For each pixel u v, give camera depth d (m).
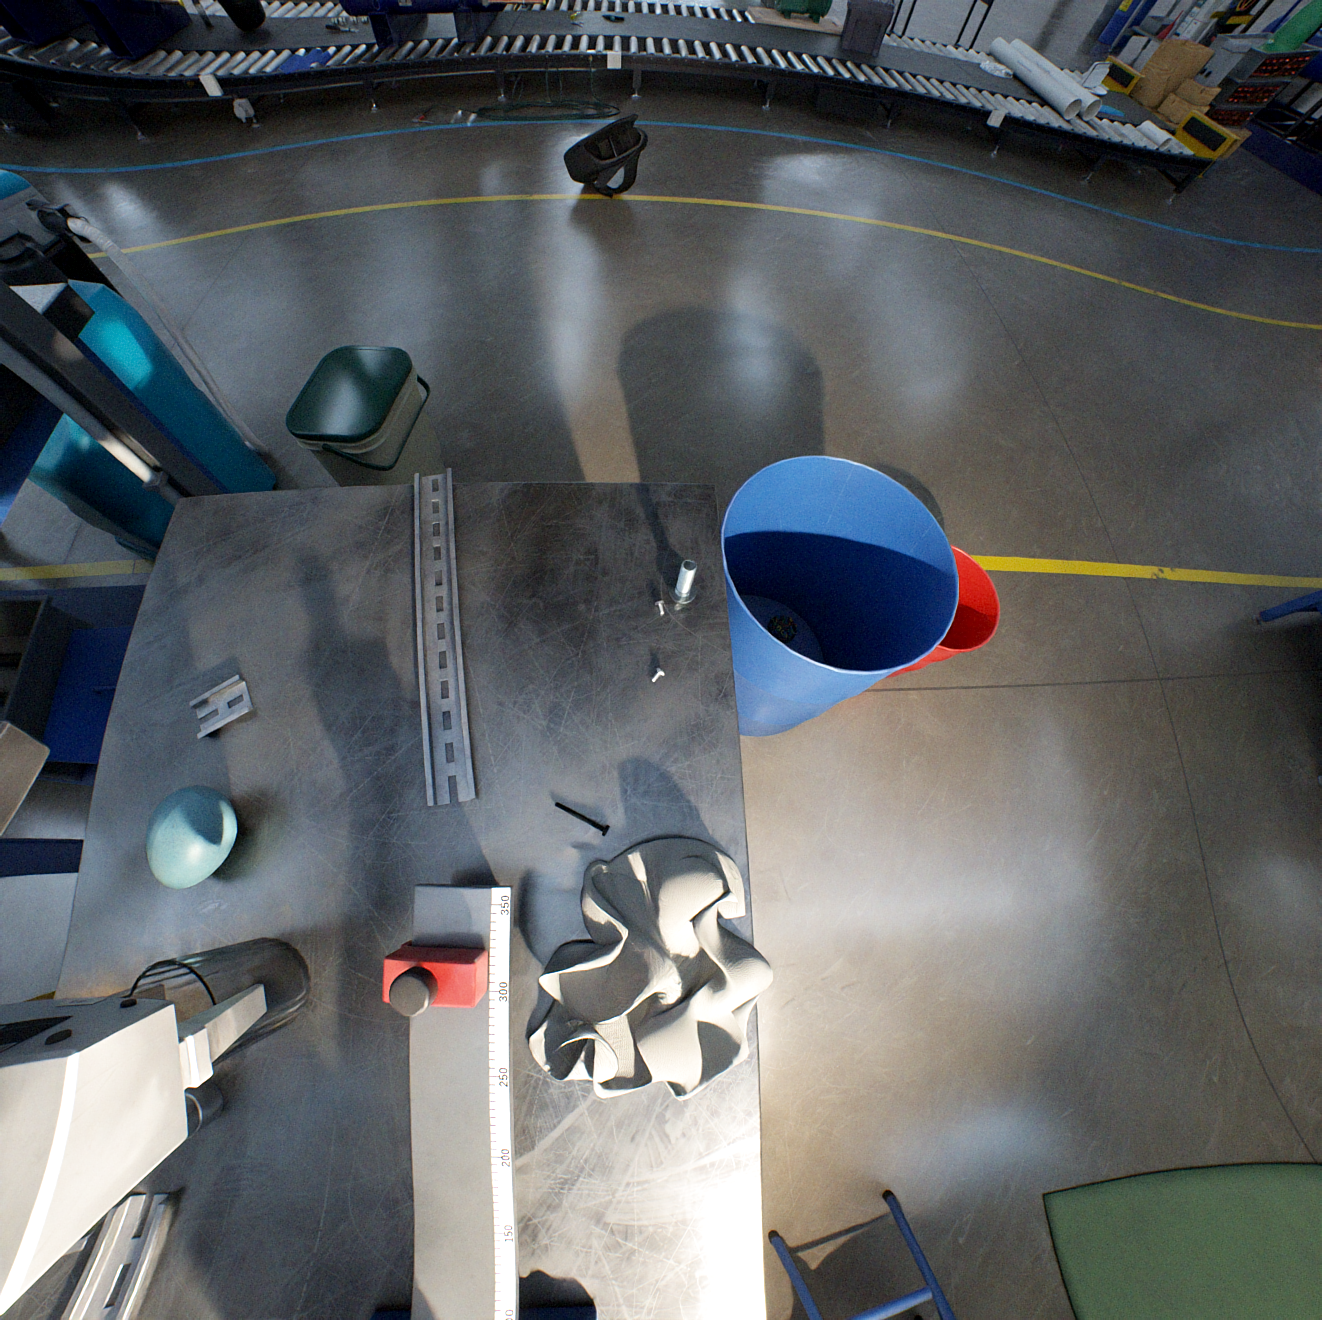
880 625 0.959
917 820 1.116
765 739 1.172
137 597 1.044
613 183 2.089
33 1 2.223
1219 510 1.582
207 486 0.613
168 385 0.914
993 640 1.299
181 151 2.329
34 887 0.914
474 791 0.335
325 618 0.383
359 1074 0.269
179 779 0.329
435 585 0.398
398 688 0.366
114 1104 0.120
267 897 0.306
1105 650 1.310
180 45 2.377
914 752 1.176
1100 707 1.242
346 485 1.112
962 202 2.322
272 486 1.338
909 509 0.796
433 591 0.395
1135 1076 0.887
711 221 1.986
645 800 0.346
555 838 0.334
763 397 1.576
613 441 1.473
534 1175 0.253
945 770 1.162
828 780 1.143
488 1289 0.192
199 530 0.407
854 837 1.098
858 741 1.180
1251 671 1.318
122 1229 0.220
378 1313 0.213
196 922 0.293
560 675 0.376
